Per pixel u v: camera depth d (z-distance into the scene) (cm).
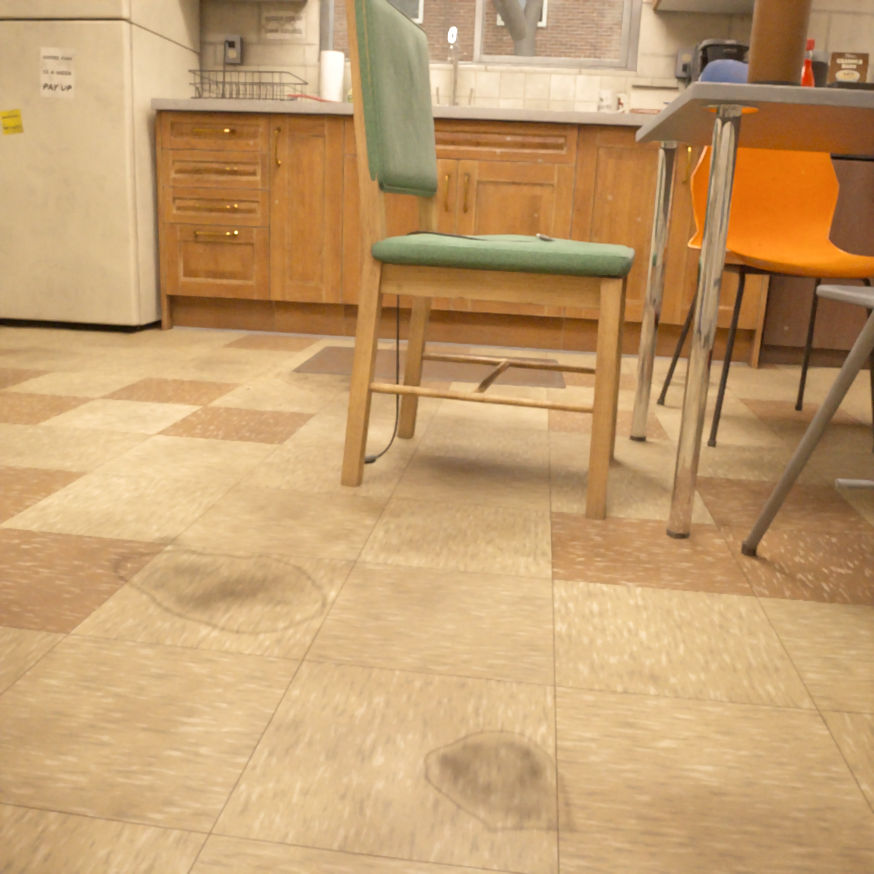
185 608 113.7
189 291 343.3
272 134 323.7
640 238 318.5
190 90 364.9
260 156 326.3
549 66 365.3
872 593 128.2
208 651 103.1
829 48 345.3
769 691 99.9
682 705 96.3
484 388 164.4
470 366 297.2
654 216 197.3
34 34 307.5
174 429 201.2
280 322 349.0
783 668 105.3
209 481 165.4
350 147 321.6
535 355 330.5
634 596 123.9
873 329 105.1
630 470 185.9
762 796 81.1
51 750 82.8
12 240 328.9
